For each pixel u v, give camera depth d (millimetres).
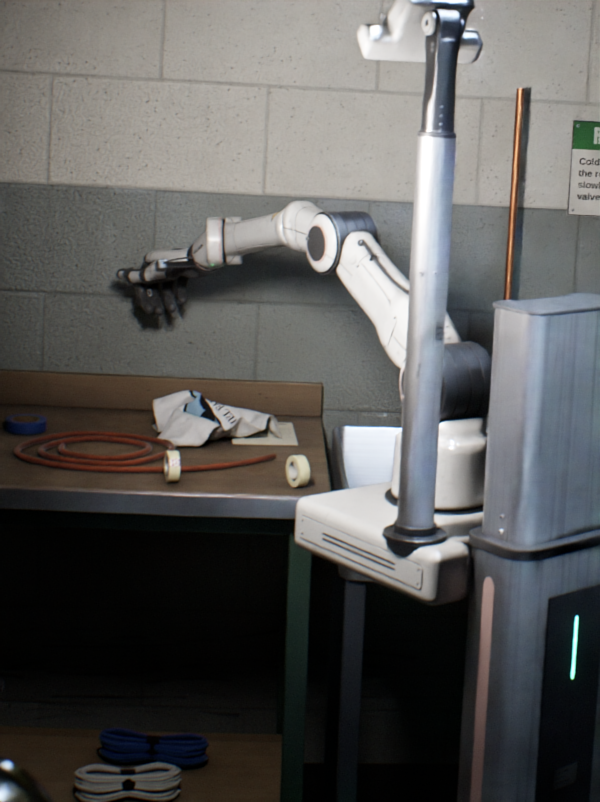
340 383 3421
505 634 2210
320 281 3397
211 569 3410
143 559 3386
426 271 2221
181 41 3314
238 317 3376
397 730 3502
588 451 2278
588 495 2287
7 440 3022
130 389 3331
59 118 3287
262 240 2840
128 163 3316
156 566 3391
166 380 3341
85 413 3276
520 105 3378
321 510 2382
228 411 3224
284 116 3358
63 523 2803
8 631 3353
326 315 3405
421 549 2228
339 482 2992
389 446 3354
